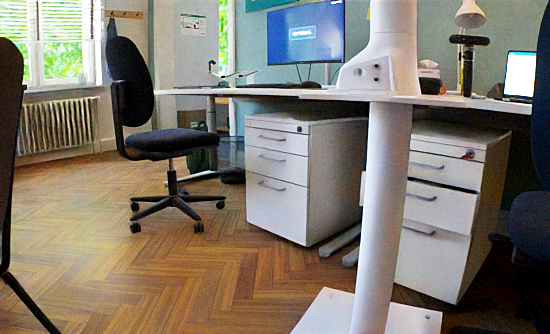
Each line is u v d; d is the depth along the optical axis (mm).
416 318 1036
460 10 1215
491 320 994
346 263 1397
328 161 1538
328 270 1393
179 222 1885
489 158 966
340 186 1647
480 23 1255
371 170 804
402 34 690
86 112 3616
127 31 3883
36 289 1153
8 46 264
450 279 1055
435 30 1673
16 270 1269
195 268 1405
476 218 980
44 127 3409
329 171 1558
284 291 1249
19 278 1212
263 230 1793
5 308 1014
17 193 2323
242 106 2959
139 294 1198
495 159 1059
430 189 1025
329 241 1660
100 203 2161
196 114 4576
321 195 1548
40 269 1300
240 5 2743
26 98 3200
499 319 991
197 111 4581
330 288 1240
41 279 1226
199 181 2691
